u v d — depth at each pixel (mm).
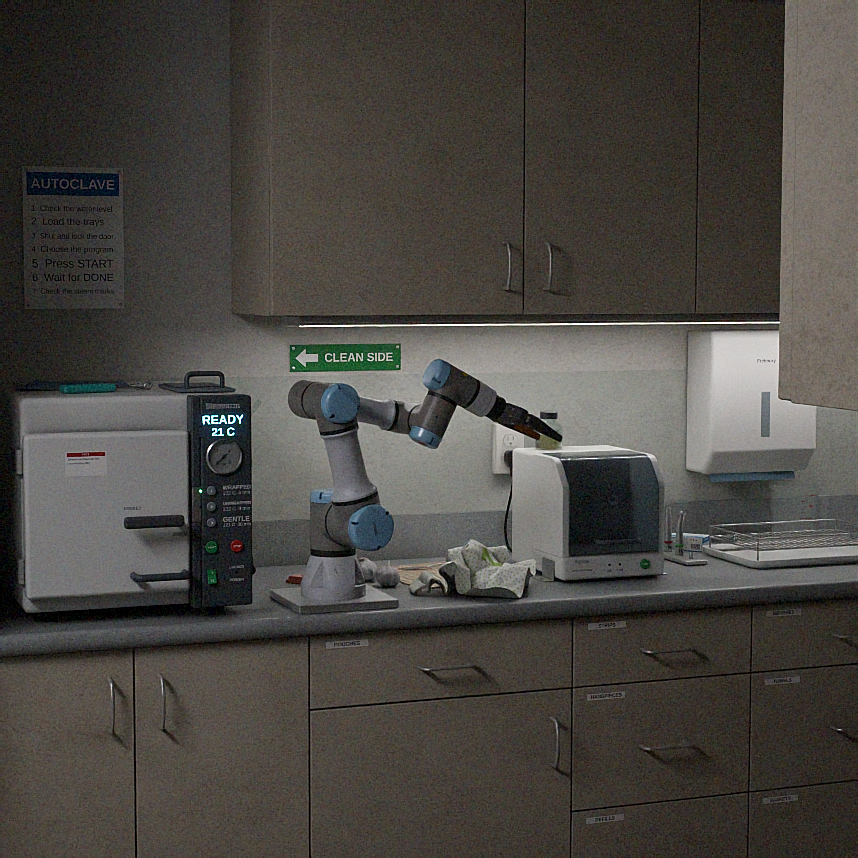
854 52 995
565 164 3782
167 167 3828
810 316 1044
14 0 3692
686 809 3707
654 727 3666
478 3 3686
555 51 3753
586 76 3782
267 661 3370
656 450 4286
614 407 4238
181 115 3829
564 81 3766
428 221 3686
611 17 3791
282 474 3970
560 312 3805
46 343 3770
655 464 3816
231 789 3365
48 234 3750
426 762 3498
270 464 3959
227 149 3870
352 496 3344
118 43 3771
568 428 4201
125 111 3788
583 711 3607
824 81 1024
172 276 3850
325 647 3407
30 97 3718
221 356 3901
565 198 3788
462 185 3706
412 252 3680
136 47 3785
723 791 3735
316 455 3994
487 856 3559
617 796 3649
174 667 3309
